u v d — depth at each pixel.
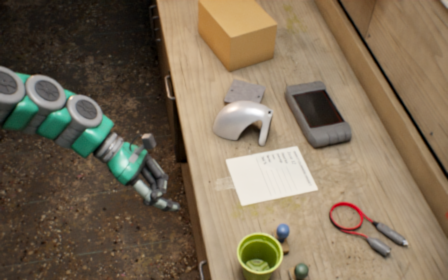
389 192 1.277
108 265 2.081
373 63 1.477
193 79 1.537
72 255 2.106
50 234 2.168
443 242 1.185
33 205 2.264
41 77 0.898
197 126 1.406
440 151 1.212
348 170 1.320
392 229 1.181
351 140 1.392
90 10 3.283
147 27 3.184
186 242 2.165
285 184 1.279
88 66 2.912
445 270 1.137
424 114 1.259
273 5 1.821
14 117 0.858
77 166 2.420
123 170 0.948
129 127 2.603
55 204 2.271
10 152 2.463
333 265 1.134
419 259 1.153
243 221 1.203
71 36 3.093
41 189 2.323
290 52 1.643
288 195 1.257
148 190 0.967
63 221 2.214
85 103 0.935
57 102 0.890
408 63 1.303
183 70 1.563
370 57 1.495
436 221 1.224
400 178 1.308
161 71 2.646
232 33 1.480
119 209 2.265
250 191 1.260
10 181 2.347
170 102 2.190
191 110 1.447
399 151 1.362
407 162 1.327
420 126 1.284
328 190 1.274
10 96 0.829
